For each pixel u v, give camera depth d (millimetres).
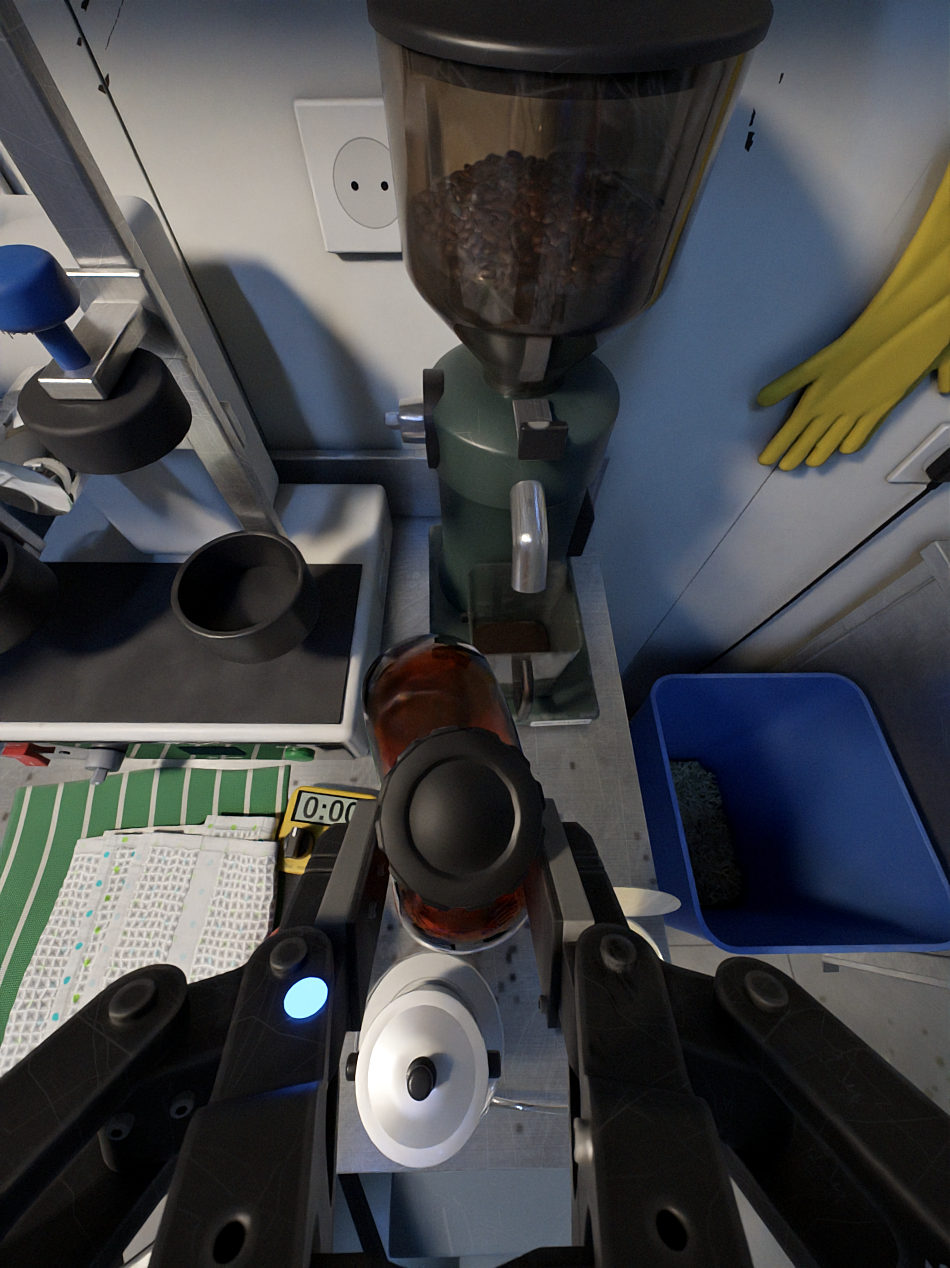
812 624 947
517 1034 372
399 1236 638
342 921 76
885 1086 54
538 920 91
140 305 219
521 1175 666
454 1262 874
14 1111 51
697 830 1090
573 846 100
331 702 401
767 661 1105
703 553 737
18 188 344
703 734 1031
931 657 716
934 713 712
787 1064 56
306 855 410
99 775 402
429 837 84
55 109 172
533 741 484
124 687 407
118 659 420
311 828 425
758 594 845
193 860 413
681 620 926
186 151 328
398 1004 266
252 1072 55
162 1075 59
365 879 85
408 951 397
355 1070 258
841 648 887
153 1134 60
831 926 759
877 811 732
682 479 601
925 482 611
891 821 709
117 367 205
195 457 366
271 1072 55
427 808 85
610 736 487
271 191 347
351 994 79
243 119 314
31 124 173
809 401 471
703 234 373
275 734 393
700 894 1046
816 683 801
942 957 696
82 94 303
